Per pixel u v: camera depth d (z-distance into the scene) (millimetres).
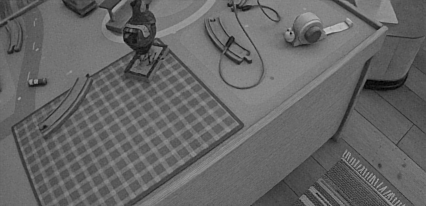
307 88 631
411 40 1044
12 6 1876
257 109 627
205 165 550
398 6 1132
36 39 816
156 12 829
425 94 1240
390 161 1081
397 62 1139
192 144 588
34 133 625
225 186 720
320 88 658
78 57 754
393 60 1134
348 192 1025
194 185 563
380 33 713
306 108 679
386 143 1125
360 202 1000
